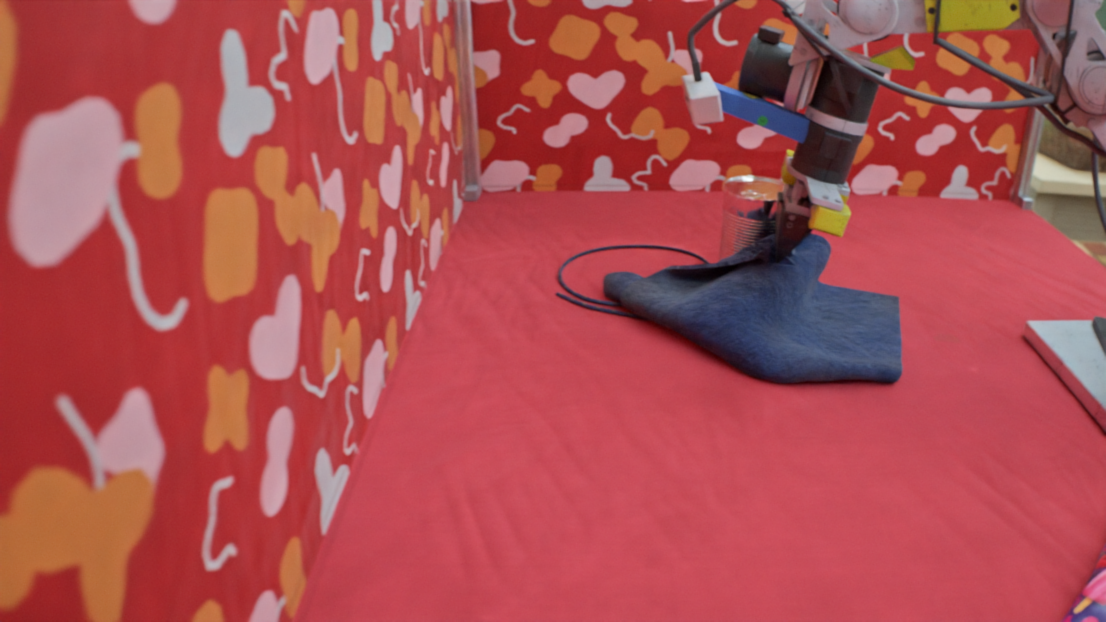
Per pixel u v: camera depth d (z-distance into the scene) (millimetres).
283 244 411
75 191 222
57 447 212
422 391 617
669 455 538
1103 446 513
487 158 1028
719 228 919
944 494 483
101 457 237
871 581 420
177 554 285
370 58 567
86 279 231
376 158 595
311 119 448
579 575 438
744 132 995
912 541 447
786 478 510
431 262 813
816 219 578
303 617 405
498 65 961
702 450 542
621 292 730
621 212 971
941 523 458
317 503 458
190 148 302
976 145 983
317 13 446
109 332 245
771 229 719
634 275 738
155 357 277
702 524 474
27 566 190
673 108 983
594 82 969
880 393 597
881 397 592
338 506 492
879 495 488
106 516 237
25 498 193
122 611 239
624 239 891
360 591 425
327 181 482
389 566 444
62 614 204
